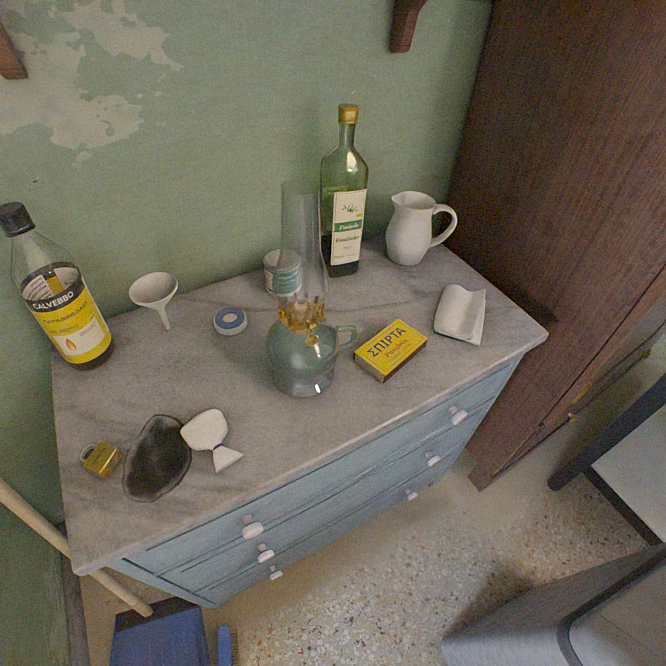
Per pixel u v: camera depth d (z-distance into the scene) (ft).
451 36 1.956
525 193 2.253
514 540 3.515
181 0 1.282
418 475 3.035
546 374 2.613
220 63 1.512
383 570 3.299
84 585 2.973
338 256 2.257
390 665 2.765
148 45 1.325
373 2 1.632
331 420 1.698
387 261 2.544
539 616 1.837
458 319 2.141
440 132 2.430
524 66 1.908
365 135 2.167
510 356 2.039
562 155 1.939
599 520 3.654
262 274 2.370
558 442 4.307
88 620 2.801
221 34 1.431
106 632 2.758
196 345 1.944
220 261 2.256
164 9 1.275
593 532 3.566
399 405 1.774
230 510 1.602
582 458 3.385
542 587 2.854
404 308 2.233
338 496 2.250
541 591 2.670
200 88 1.543
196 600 2.434
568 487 3.914
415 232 2.314
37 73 1.207
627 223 1.767
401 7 1.651
